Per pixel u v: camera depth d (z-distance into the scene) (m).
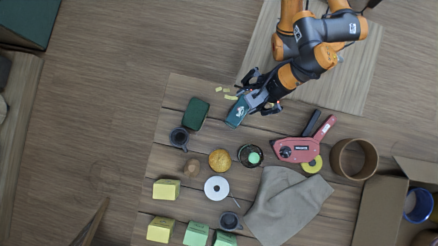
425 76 2.051
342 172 1.037
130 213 2.010
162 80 2.050
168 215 1.121
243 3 2.074
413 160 1.086
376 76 2.051
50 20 1.929
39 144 2.031
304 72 0.776
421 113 2.039
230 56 2.057
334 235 1.116
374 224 1.025
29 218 2.007
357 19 0.793
